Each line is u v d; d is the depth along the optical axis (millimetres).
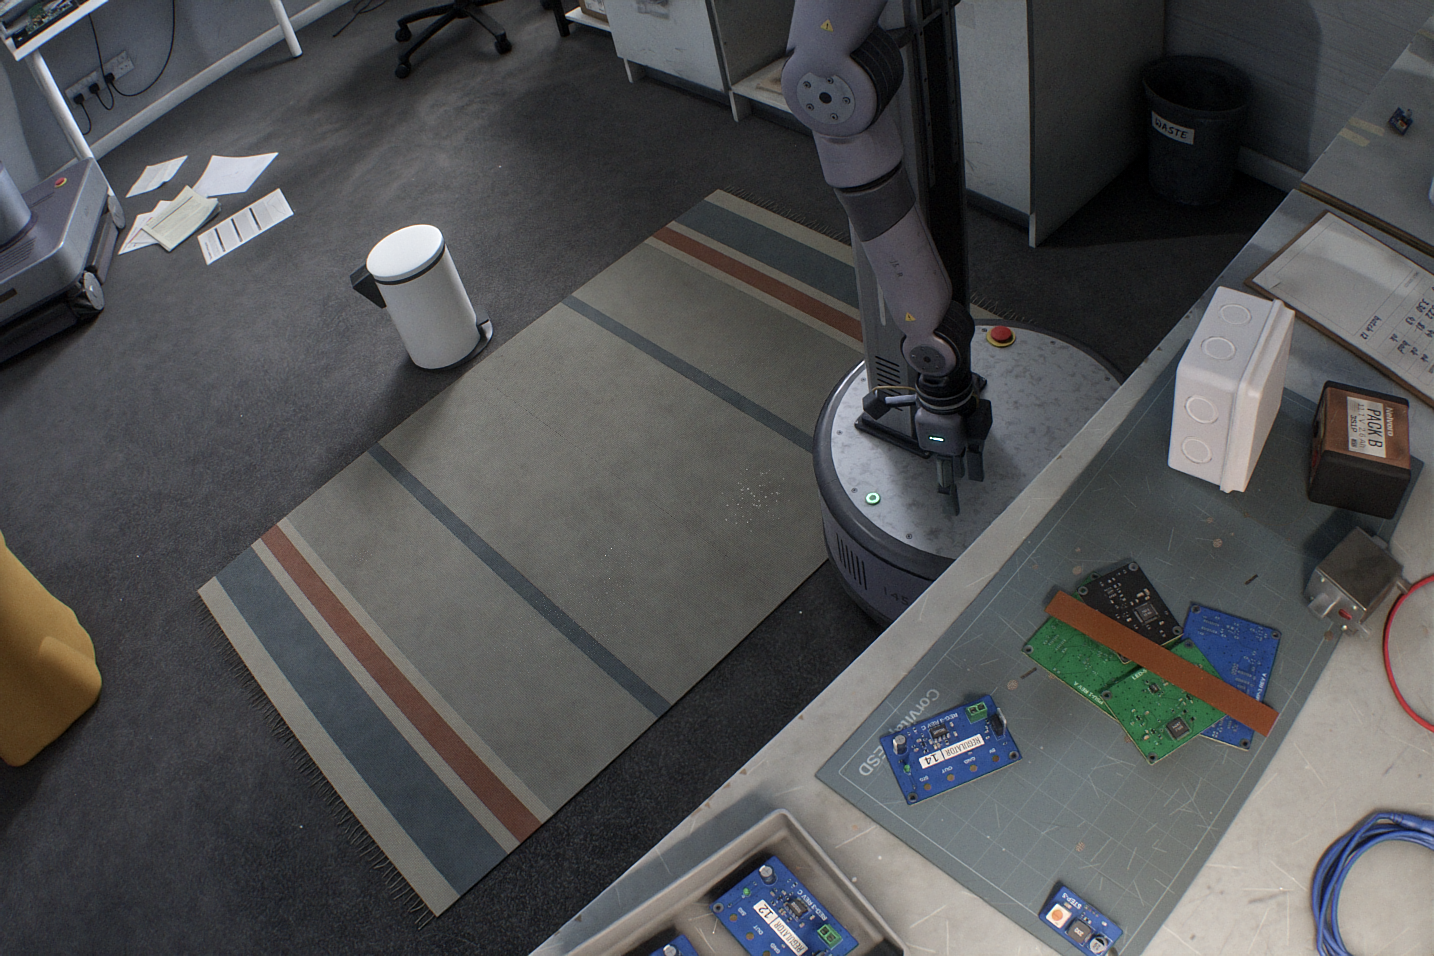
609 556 1850
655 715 1630
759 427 1984
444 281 2139
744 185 2516
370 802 1604
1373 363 701
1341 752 525
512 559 1884
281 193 2986
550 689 1693
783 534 1814
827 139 936
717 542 1828
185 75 3729
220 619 1914
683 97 2861
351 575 1927
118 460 2309
